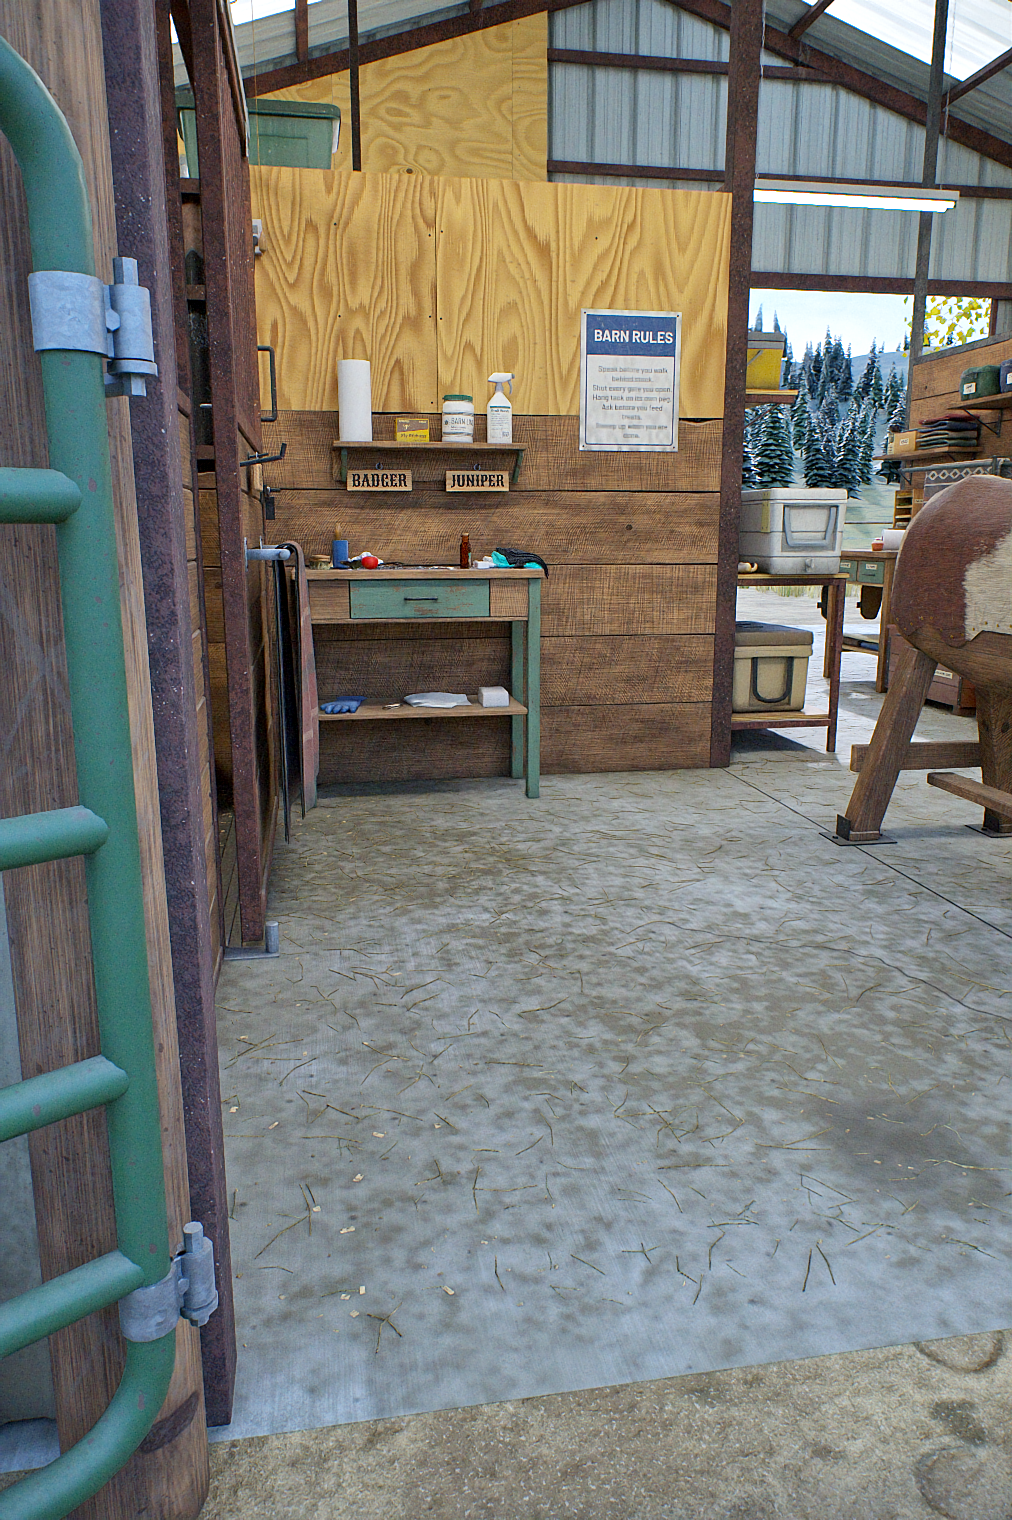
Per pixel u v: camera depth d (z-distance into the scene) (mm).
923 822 3706
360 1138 1781
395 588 3789
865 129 7890
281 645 2723
